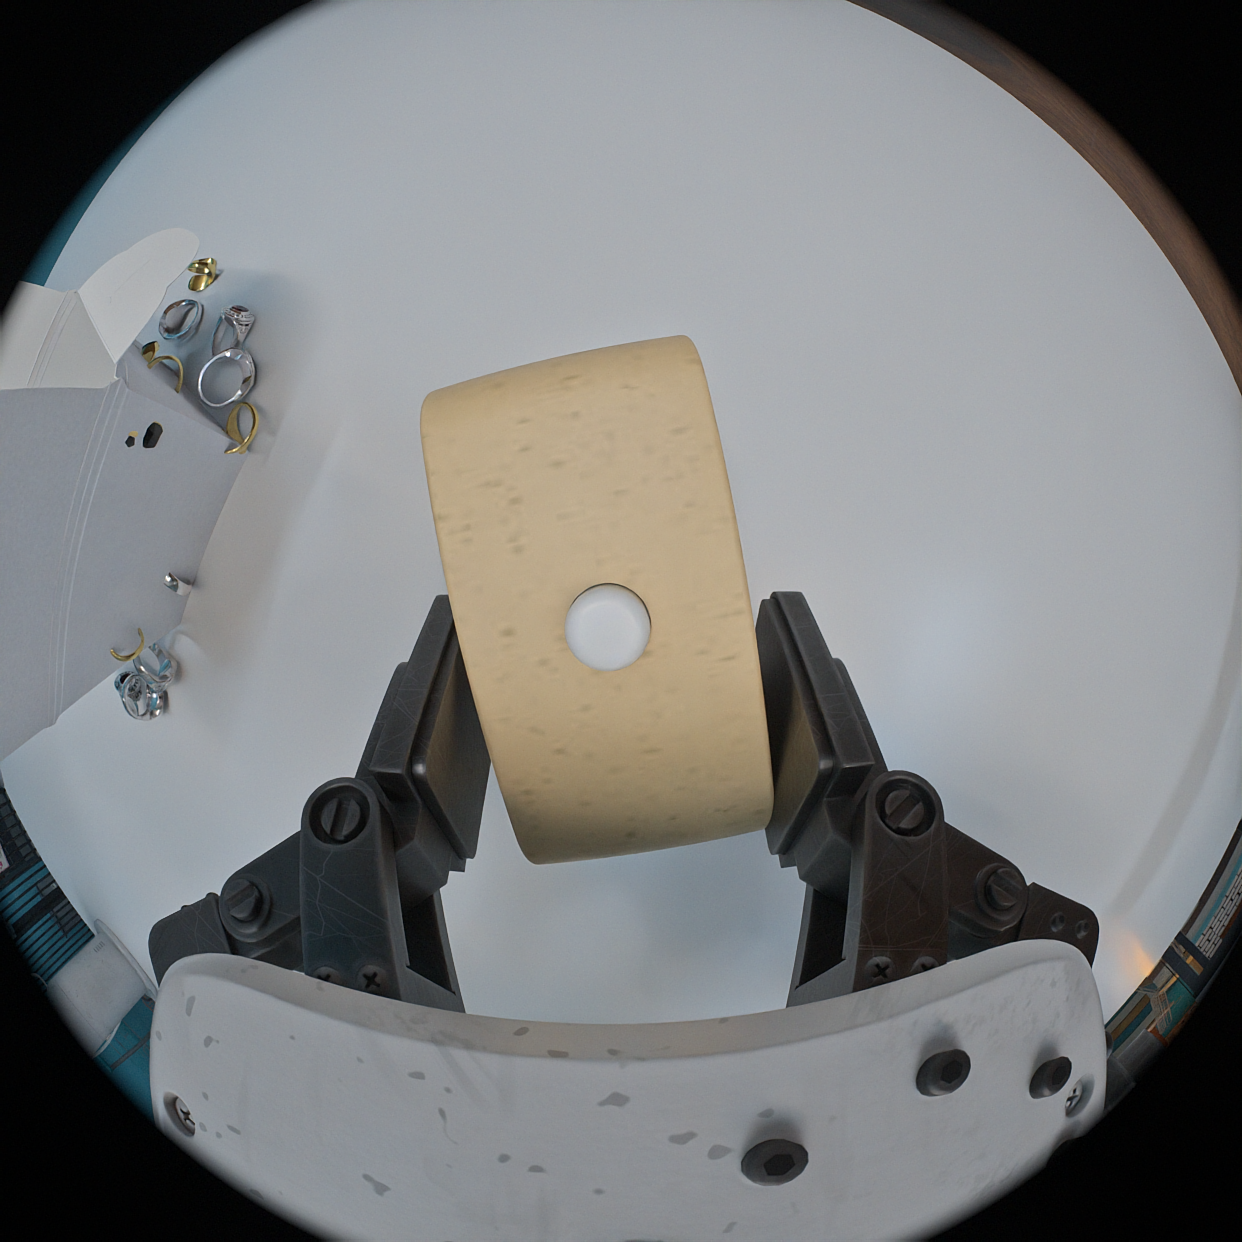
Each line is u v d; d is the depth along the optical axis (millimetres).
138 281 69
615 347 73
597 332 153
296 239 143
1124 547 157
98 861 210
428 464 72
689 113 133
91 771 191
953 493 158
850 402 154
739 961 190
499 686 77
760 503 161
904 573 163
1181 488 149
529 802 80
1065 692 169
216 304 147
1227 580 154
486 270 149
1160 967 1280
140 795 189
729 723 77
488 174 141
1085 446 151
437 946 60
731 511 72
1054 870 185
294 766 179
